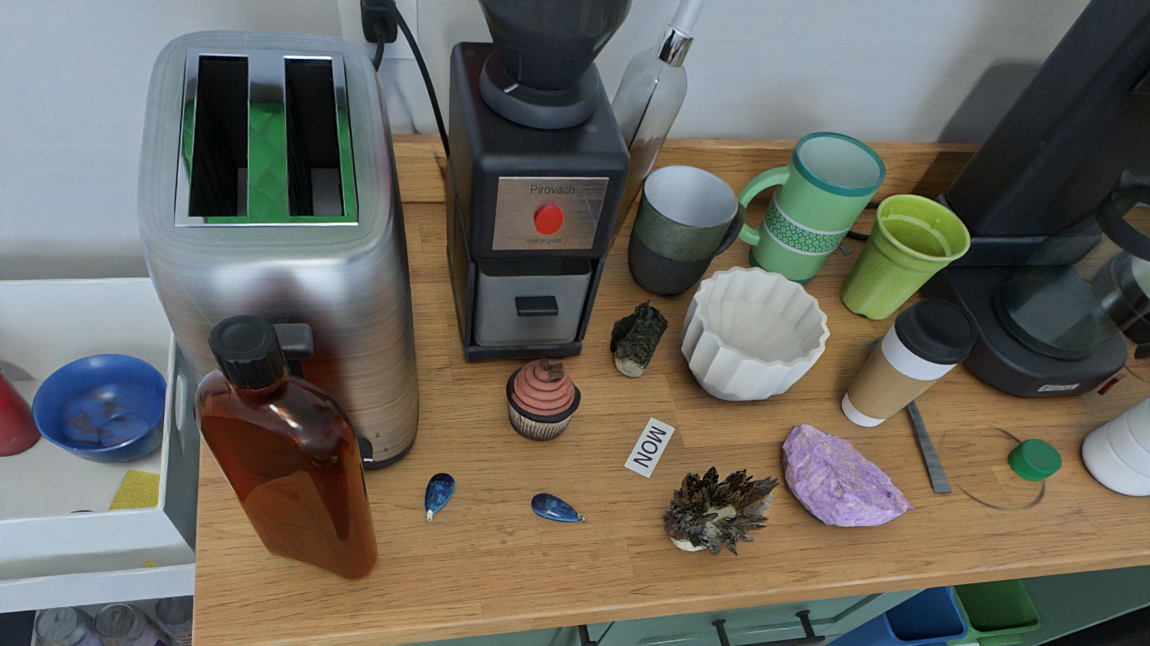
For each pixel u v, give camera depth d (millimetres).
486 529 504
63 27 509
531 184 421
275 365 294
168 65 399
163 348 723
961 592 1273
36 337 686
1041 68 530
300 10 521
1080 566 569
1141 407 549
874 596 659
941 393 619
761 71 617
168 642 927
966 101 674
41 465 691
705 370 539
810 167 614
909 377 519
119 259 698
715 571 510
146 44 527
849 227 601
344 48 426
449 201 549
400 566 483
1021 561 545
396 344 410
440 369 567
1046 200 581
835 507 505
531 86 411
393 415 462
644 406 573
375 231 356
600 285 632
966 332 500
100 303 662
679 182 591
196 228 343
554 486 528
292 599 464
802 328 557
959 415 609
